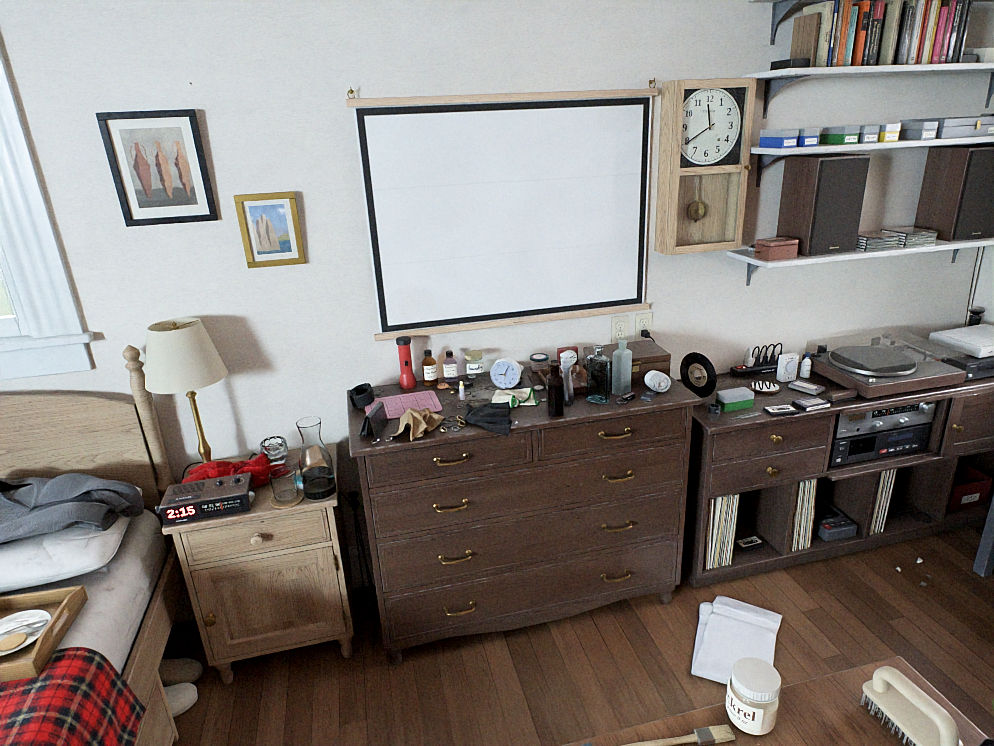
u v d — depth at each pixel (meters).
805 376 2.540
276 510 1.924
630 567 2.272
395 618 2.097
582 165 2.200
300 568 2.044
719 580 2.509
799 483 2.411
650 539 2.255
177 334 1.897
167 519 1.856
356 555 2.514
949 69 2.150
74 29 1.741
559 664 2.165
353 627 2.200
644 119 2.198
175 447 2.207
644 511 2.199
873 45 2.075
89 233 1.919
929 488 2.686
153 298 2.025
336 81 1.941
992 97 2.526
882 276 2.696
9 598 1.656
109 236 1.935
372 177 2.046
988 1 2.366
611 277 2.373
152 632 1.852
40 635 1.496
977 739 0.990
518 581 2.170
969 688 2.010
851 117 2.406
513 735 1.923
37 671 1.458
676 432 2.116
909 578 2.487
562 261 2.304
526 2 1.995
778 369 2.519
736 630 2.245
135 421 2.075
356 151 2.023
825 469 2.388
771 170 2.400
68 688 1.442
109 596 1.729
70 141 1.827
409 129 2.024
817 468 2.376
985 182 2.382
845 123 2.408
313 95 1.939
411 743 1.912
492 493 2.021
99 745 1.437
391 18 1.919
